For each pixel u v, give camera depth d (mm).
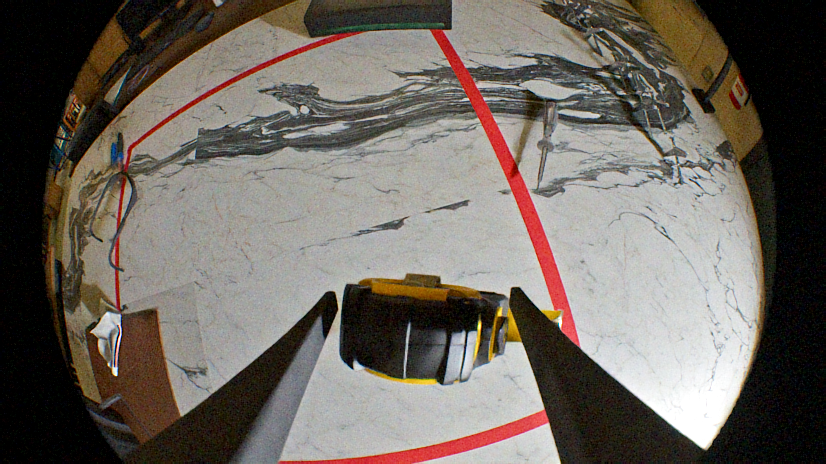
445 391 300
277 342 79
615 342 291
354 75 425
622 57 403
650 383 267
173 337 341
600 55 402
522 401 288
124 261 387
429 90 403
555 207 342
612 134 362
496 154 367
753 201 766
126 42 712
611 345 291
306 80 434
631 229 324
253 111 429
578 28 428
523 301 96
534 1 456
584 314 306
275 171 391
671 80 385
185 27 686
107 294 375
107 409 256
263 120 420
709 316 273
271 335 332
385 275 340
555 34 424
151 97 508
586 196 342
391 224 355
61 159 2232
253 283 352
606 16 441
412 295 93
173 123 457
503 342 104
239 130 422
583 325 302
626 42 416
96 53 571
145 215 405
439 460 277
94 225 429
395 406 300
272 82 443
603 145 358
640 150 351
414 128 387
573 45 414
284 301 342
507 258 332
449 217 351
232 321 341
